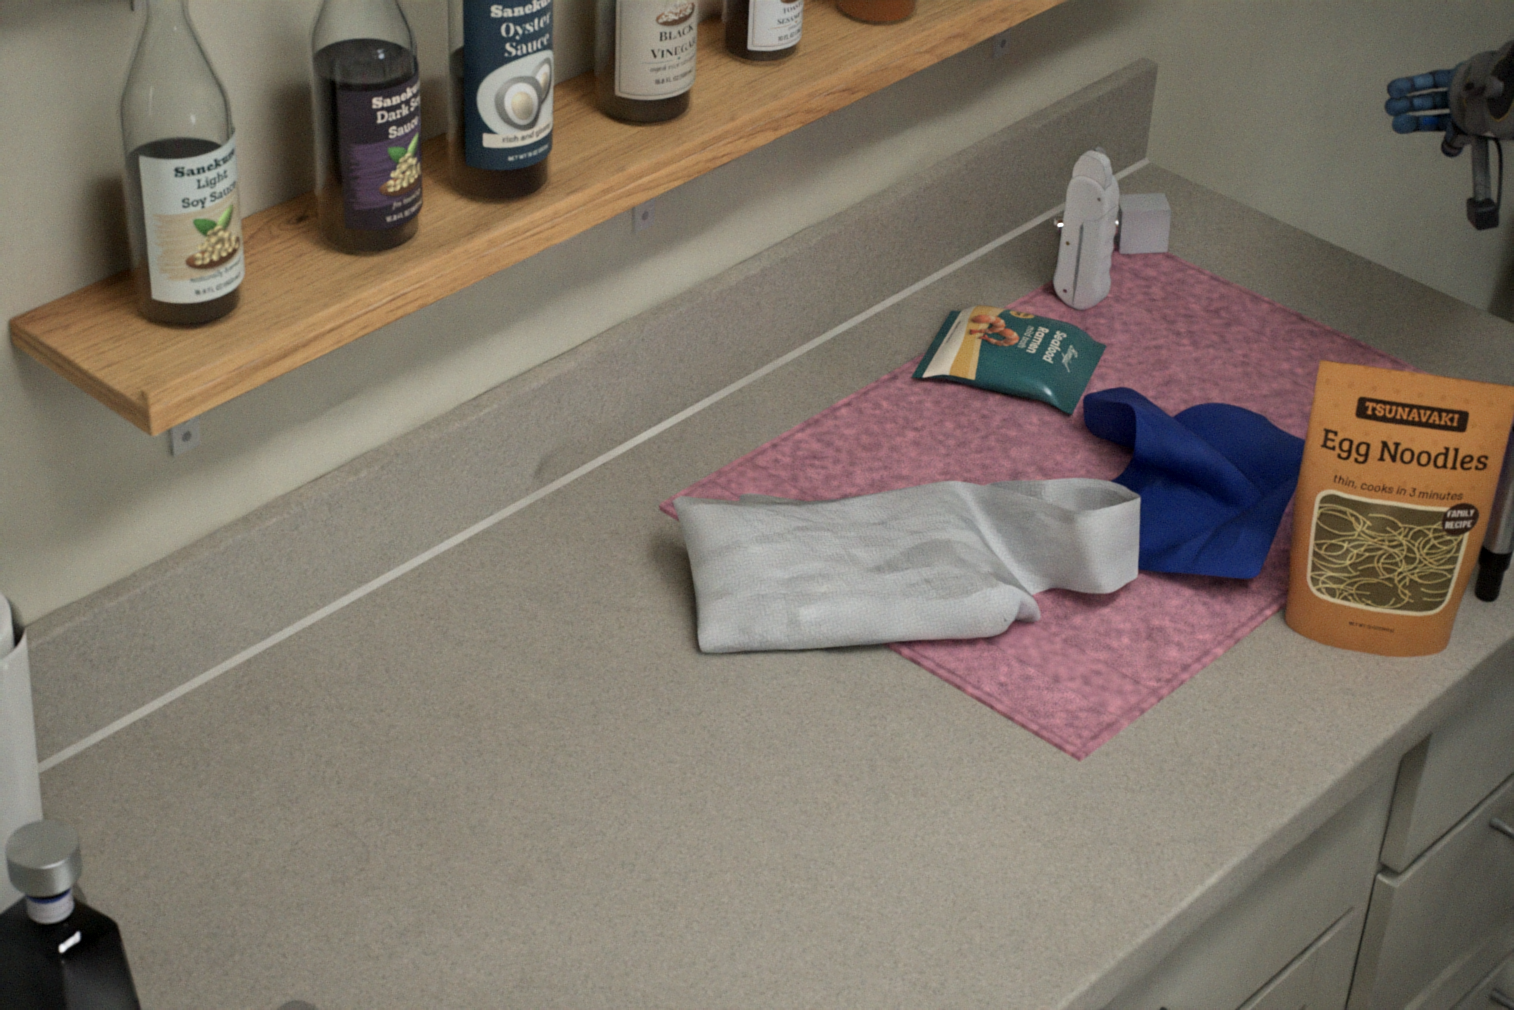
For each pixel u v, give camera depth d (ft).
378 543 6.731
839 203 7.670
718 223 7.304
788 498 7.013
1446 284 10.928
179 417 5.496
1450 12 9.952
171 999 5.654
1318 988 7.108
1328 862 6.777
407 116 5.780
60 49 5.495
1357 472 6.495
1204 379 7.652
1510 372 7.772
